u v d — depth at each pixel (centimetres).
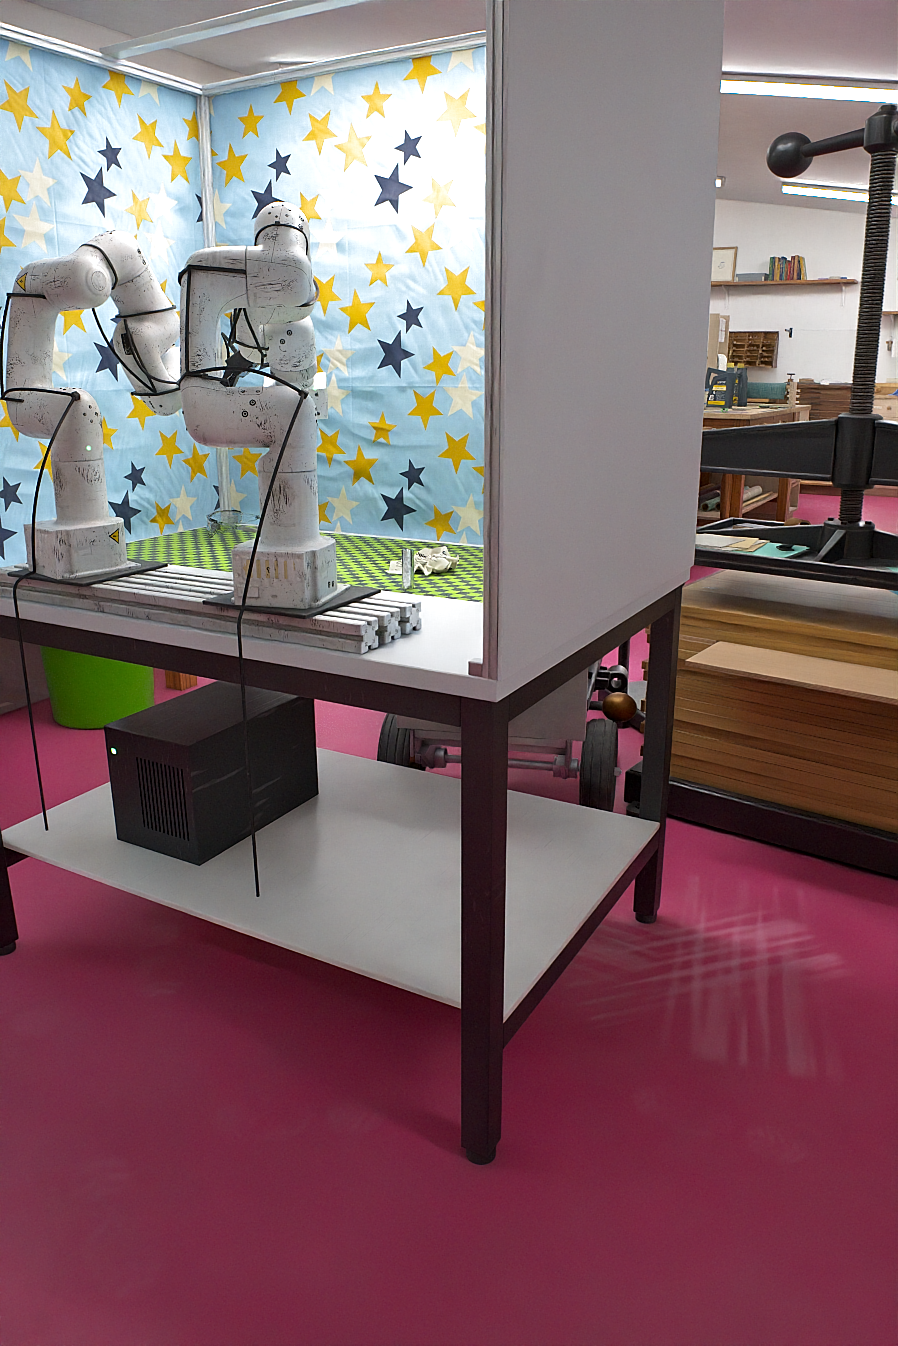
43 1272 119.9
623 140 123.9
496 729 118.8
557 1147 141.5
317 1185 134.7
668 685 184.1
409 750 243.7
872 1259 121.4
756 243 901.6
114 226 192.3
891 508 802.4
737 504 574.5
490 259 101.7
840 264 870.6
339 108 191.8
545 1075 156.6
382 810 198.1
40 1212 129.1
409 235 191.8
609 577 141.7
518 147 99.6
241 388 127.4
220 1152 140.4
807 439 228.7
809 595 243.3
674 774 245.8
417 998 176.4
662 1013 171.7
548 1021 169.9
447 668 119.2
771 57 409.2
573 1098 151.4
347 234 198.4
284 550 128.6
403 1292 118.2
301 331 152.7
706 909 205.1
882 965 184.5
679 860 225.9
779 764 227.5
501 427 106.0
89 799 202.8
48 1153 139.5
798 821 225.5
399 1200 132.2
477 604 151.4
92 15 491.9
